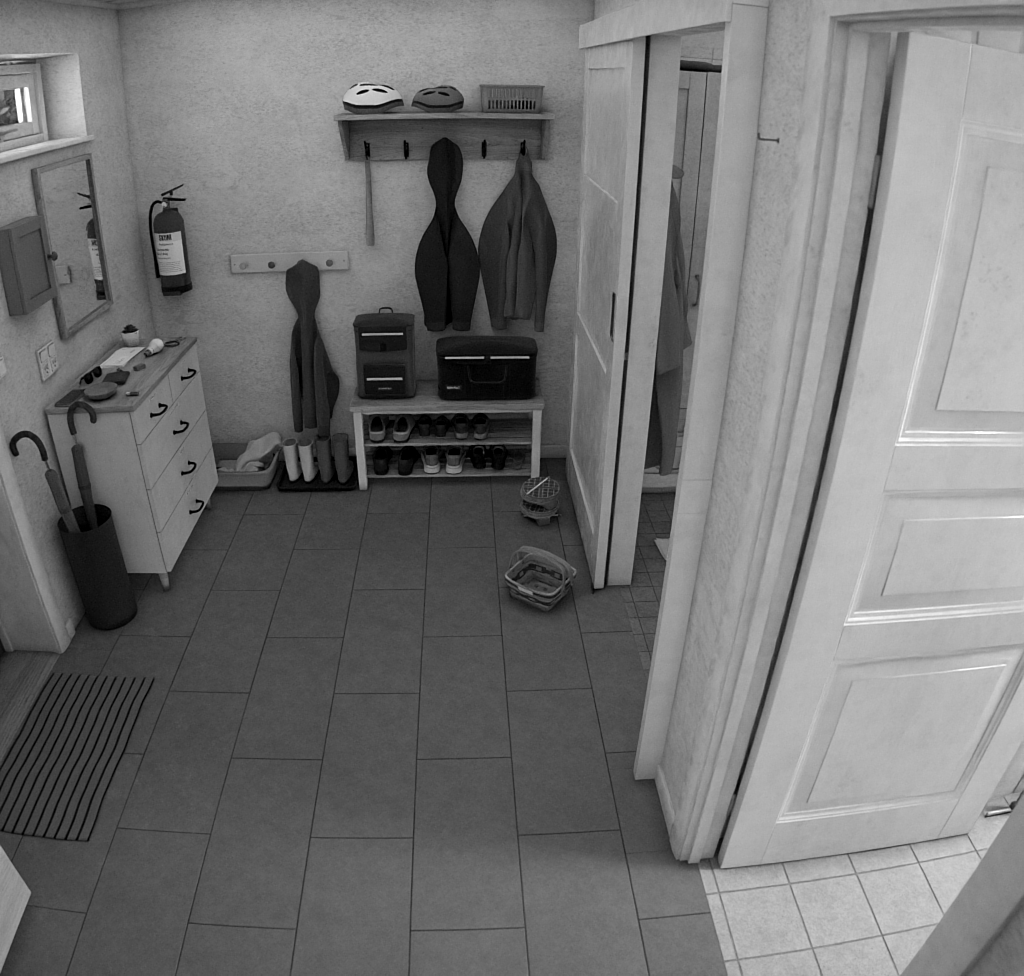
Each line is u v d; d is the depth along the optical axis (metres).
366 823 2.144
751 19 1.325
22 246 2.324
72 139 2.699
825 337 1.309
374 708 2.559
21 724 2.366
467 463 3.973
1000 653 1.694
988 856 0.735
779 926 1.845
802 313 1.298
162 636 2.832
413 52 3.197
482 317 3.817
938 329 1.288
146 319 3.607
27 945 1.669
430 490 3.869
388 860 2.035
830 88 1.116
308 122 3.311
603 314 2.909
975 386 1.336
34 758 2.239
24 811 2.050
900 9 0.869
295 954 1.760
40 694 2.494
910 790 1.919
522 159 3.396
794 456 1.421
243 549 3.370
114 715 2.444
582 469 3.507
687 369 3.529
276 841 2.067
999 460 1.413
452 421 3.927
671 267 2.704
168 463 2.999
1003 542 1.517
